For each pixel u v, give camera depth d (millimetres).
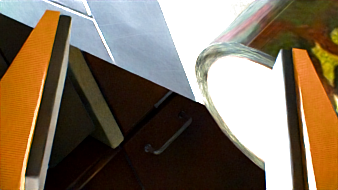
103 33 528
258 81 372
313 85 112
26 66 103
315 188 96
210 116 1461
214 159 1521
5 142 91
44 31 109
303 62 115
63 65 111
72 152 1327
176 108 1375
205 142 1478
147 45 489
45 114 100
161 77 509
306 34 296
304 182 101
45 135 98
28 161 95
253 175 1653
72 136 1205
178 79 491
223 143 1525
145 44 490
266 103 122
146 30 475
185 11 421
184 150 1436
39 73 102
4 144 91
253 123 368
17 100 97
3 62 1056
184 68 474
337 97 286
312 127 104
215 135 1495
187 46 449
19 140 92
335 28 298
